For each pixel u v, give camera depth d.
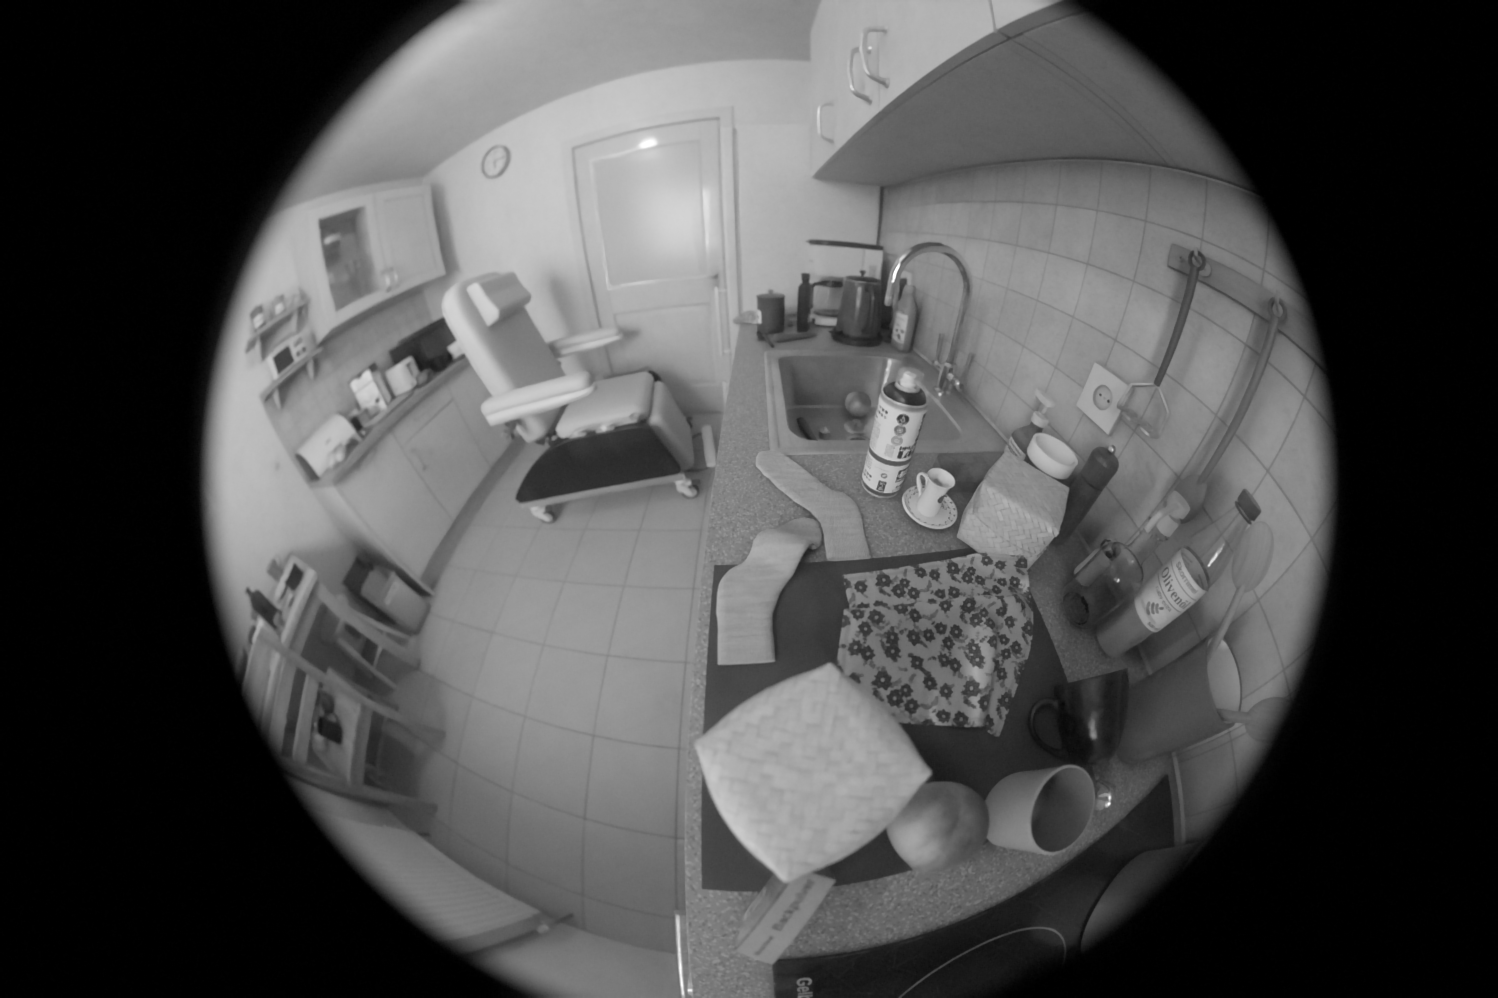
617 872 0.449
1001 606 0.301
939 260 0.722
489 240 1.282
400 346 1.031
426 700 0.714
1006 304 0.508
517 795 0.572
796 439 0.567
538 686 0.927
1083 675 0.225
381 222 0.509
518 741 0.738
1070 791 0.111
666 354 2.067
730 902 0.111
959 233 0.596
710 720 0.245
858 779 0.137
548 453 1.300
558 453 1.318
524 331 1.251
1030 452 0.382
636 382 1.613
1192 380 0.153
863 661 0.285
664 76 0.791
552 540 1.491
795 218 1.032
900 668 0.276
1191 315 0.128
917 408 0.356
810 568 0.373
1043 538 0.289
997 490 0.322
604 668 1.031
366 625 0.580
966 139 0.310
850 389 0.965
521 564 1.363
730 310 1.302
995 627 0.285
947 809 0.128
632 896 0.385
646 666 1.055
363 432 0.736
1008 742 0.197
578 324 1.838
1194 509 0.154
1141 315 0.211
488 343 0.970
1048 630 0.280
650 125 1.012
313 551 0.518
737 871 0.136
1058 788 0.126
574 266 1.562
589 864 0.447
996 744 0.199
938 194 0.621
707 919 0.094
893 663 0.280
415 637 0.922
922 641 0.294
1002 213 0.425
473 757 0.620
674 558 1.440
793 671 0.282
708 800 0.187
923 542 0.396
